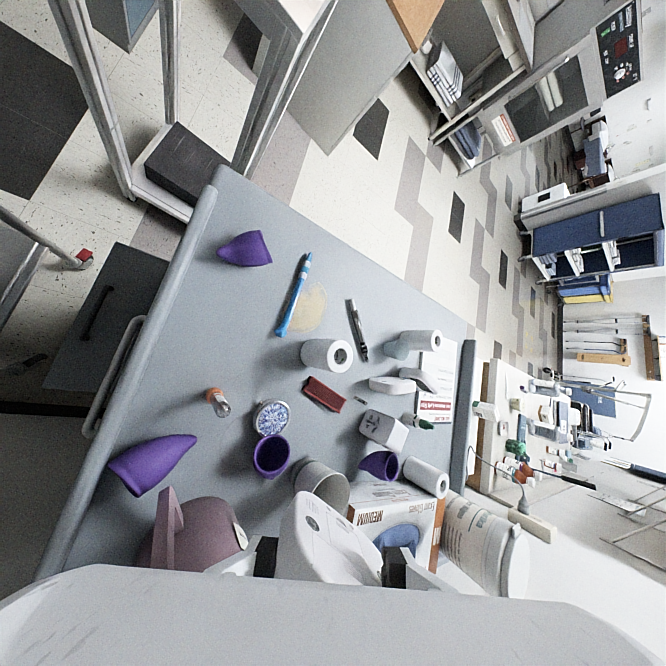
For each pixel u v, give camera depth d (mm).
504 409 1139
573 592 545
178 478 252
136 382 213
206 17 1253
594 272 3967
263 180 1395
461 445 570
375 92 1251
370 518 322
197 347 268
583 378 4917
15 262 629
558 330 5486
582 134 7465
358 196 1858
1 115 830
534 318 4480
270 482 310
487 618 75
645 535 989
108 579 77
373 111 2018
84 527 209
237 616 68
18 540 368
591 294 4814
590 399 4545
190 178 953
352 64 1184
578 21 1658
